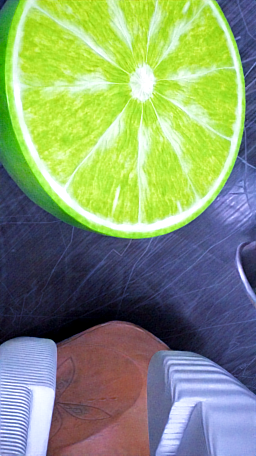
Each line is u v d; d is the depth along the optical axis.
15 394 0.055
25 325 0.186
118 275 0.183
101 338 0.194
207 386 0.060
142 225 0.113
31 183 0.102
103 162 0.107
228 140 0.126
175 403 0.058
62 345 0.177
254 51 0.146
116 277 0.183
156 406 0.064
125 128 0.110
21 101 0.097
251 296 0.160
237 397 0.059
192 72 0.119
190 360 0.064
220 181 0.124
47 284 0.178
